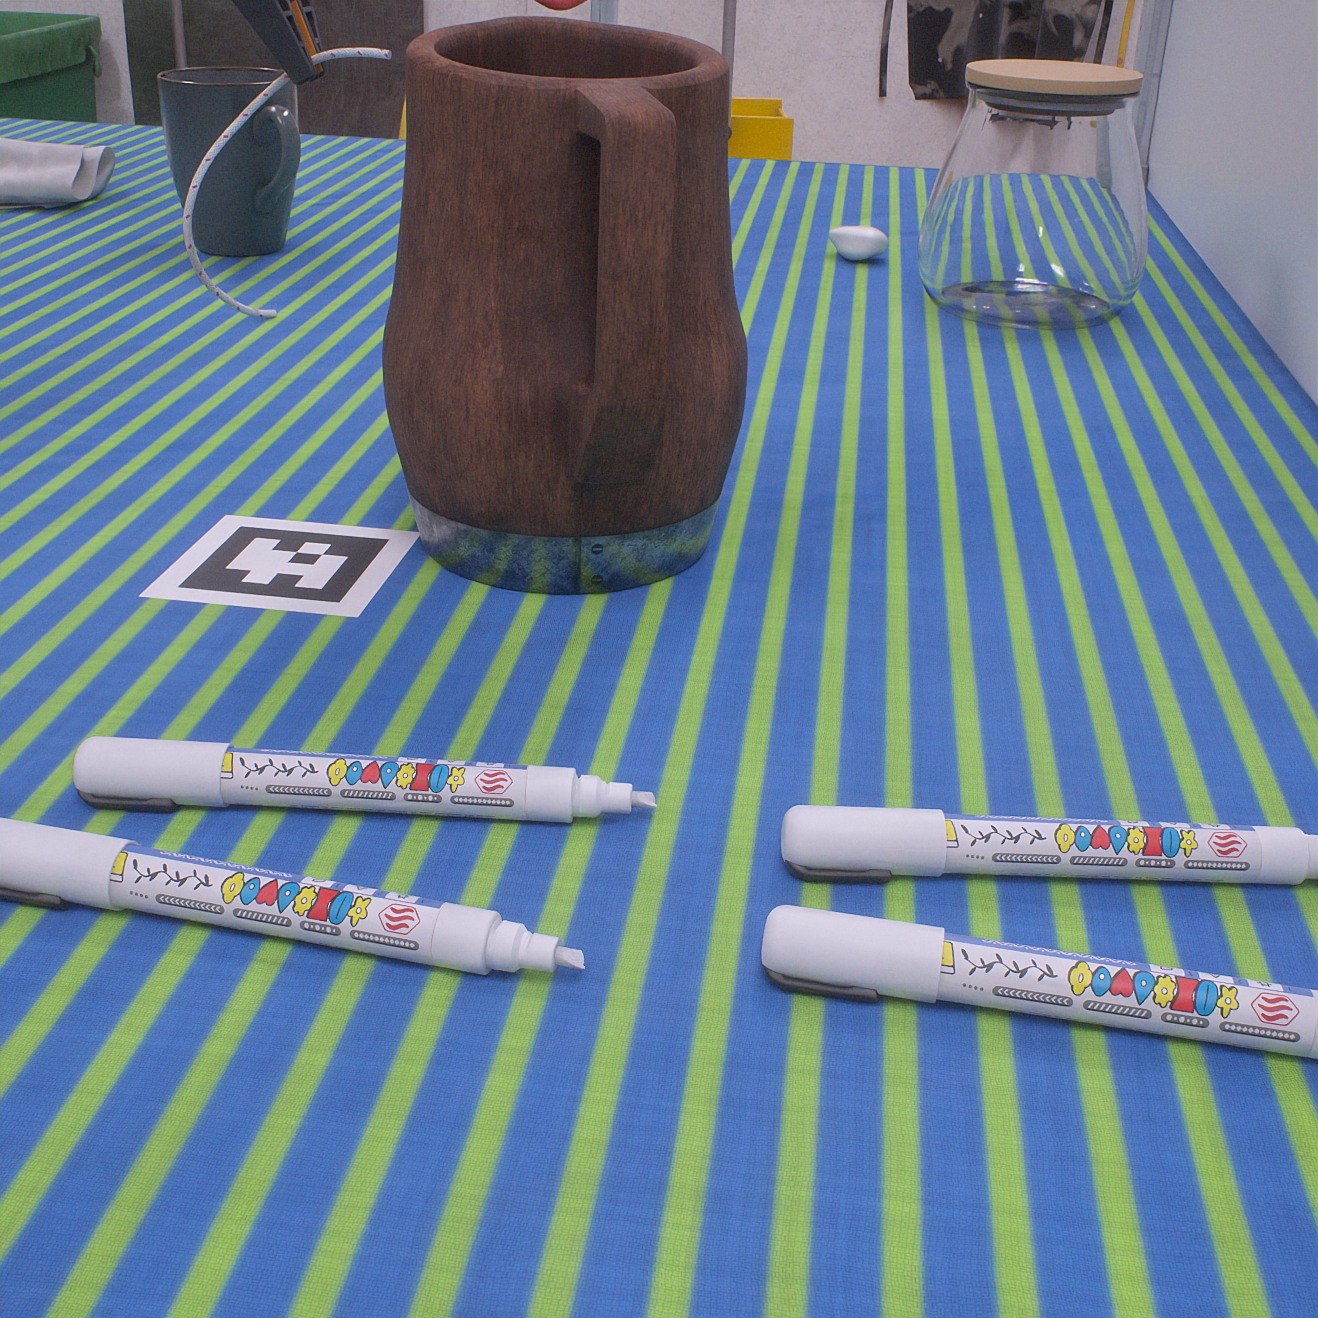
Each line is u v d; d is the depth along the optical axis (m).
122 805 0.431
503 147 0.505
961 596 0.579
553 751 0.470
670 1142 0.329
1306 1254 0.308
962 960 0.364
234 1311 0.288
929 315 0.935
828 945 0.367
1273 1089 0.349
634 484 0.546
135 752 0.430
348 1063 0.348
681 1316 0.290
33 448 0.687
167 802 0.431
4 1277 0.293
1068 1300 0.296
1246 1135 0.336
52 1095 0.336
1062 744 0.483
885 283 1.002
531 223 0.511
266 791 0.429
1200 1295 0.298
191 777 0.428
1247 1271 0.304
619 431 0.510
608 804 0.431
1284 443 0.745
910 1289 0.297
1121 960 0.364
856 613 0.563
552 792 0.428
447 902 0.380
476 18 3.290
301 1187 0.315
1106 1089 0.348
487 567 0.568
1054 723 0.495
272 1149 0.324
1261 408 0.793
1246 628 0.562
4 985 0.367
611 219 0.473
